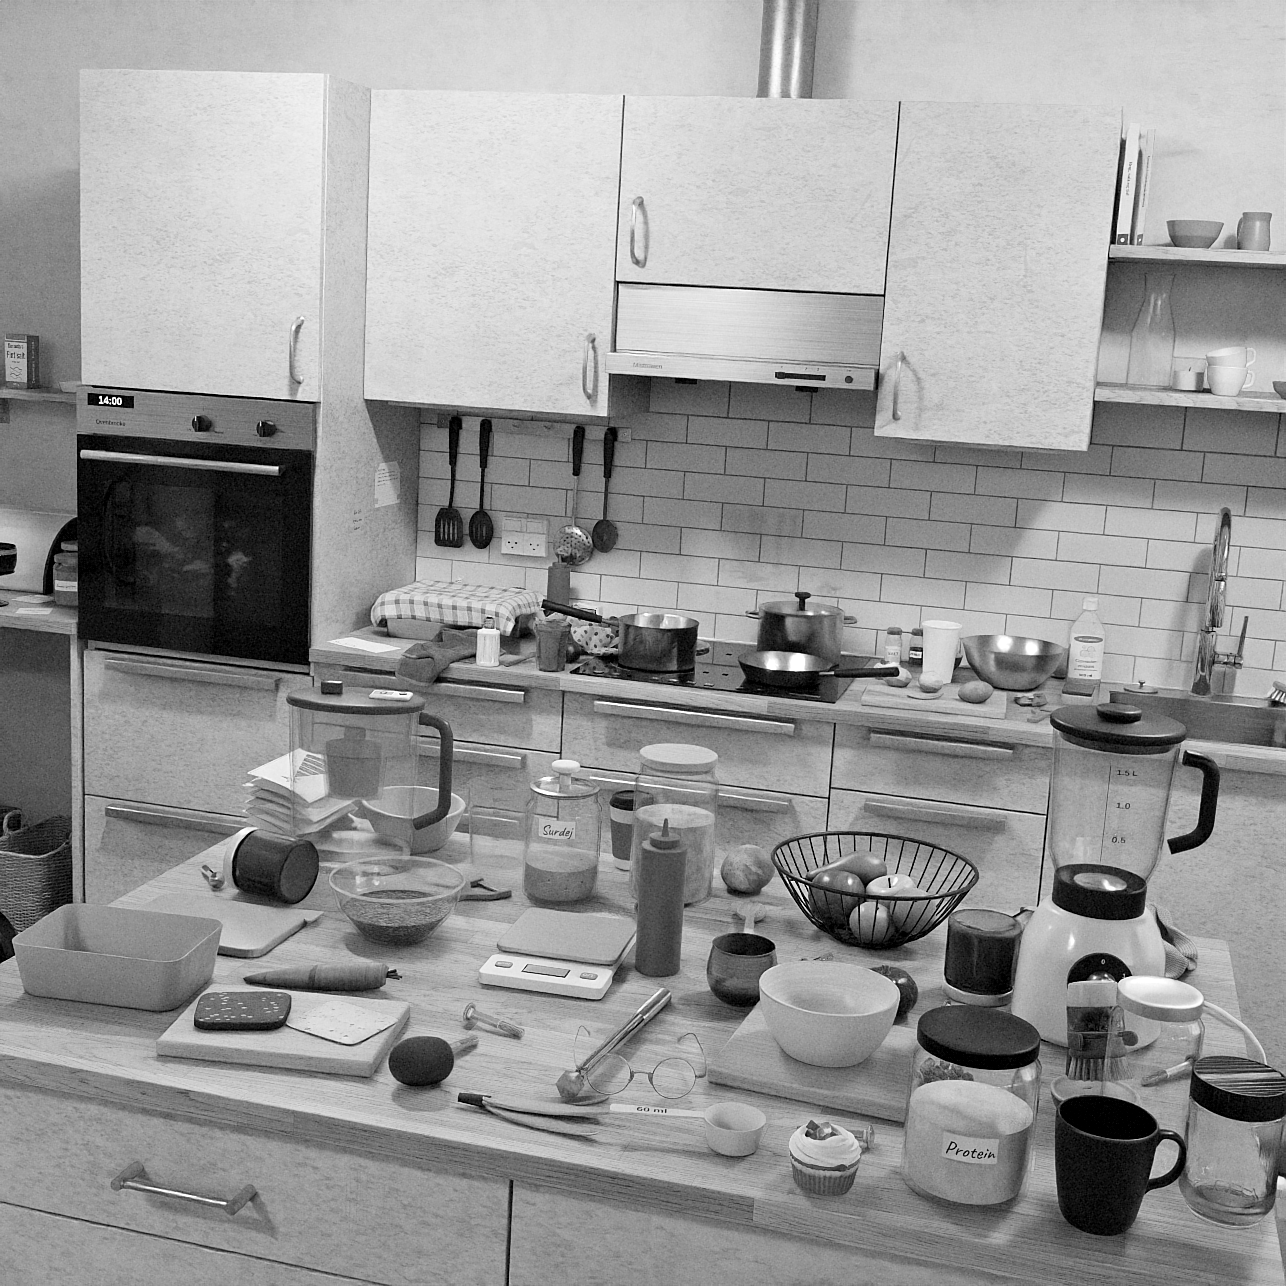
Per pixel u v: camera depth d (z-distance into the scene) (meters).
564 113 3.723
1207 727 3.806
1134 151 3.546
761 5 3.913
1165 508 3.851
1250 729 3.782
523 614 4.076
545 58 4.069
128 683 4.000
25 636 4.739
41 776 4.803
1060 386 3.539
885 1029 1.767
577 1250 1.620
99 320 3.859
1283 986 3.397
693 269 3.705
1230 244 3.730
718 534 4.142
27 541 4.339
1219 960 2.200
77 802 4.085
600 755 3.709
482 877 2.359
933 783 3.520
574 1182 1.586
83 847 4.126
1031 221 3.499
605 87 4.042
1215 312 3.762
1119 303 3.813
